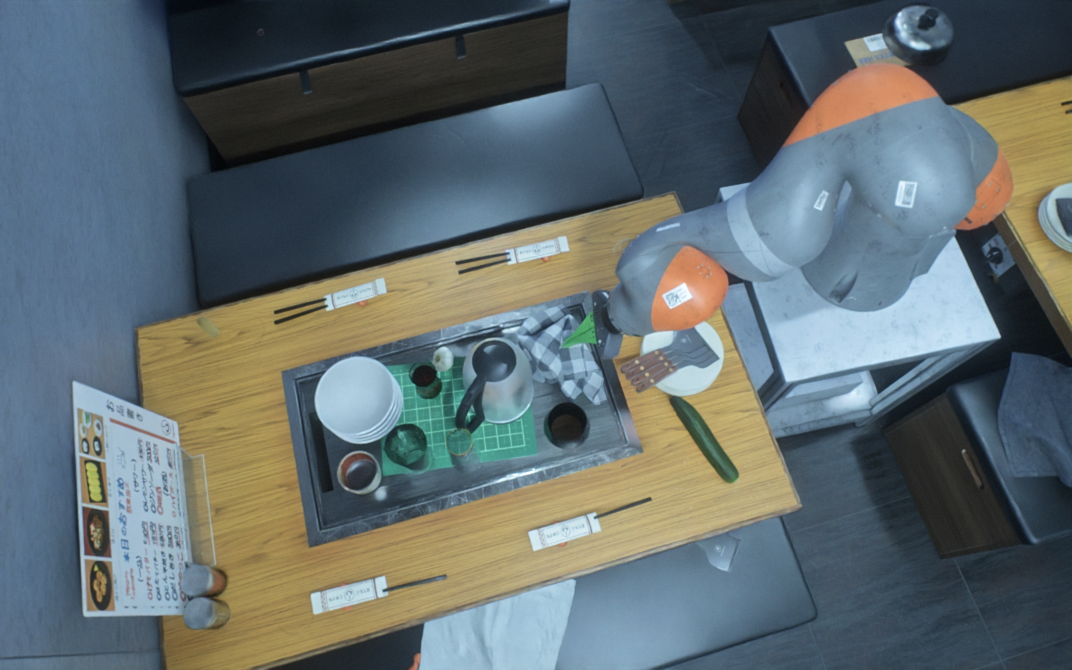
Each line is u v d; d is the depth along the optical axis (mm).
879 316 1553
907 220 888
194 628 1261
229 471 1446
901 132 859
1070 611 1995
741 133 2577
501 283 1594
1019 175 1690
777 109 2299
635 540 1394
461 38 2251
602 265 1608
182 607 1308
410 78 2360
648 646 1577
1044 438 1701
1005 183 1166
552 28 2334
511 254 1596
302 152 2049
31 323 1212
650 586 1620
